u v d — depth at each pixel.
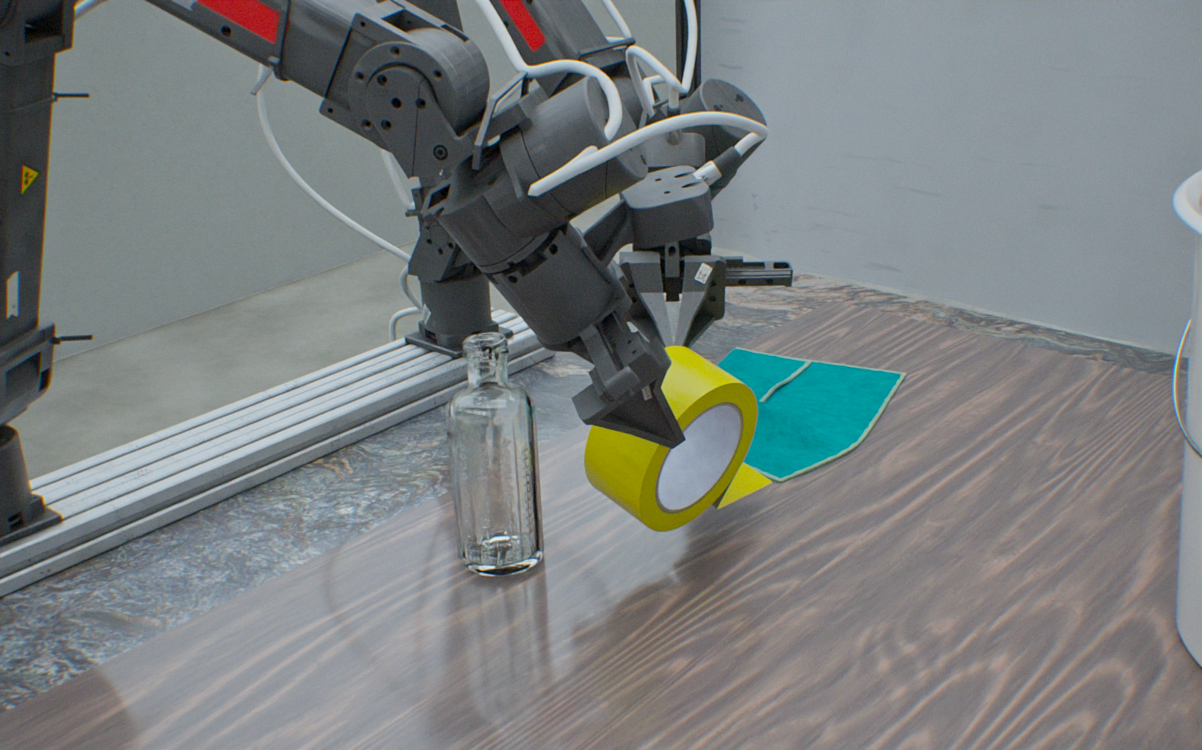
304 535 0.986
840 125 1.400
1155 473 1.023
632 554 0.940
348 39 0.732
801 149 1.435
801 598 0.882
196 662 0.840
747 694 0.791
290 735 0.771
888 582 0.896
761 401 1.155
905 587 0.890
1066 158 1.253
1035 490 1.005
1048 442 1.076
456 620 0.873
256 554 0.964
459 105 0.732
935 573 0.905
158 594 0.919
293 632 0.867
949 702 0.778
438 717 0.781
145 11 3.324
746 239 1.537
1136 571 0.899
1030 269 1.311
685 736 0.758
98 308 3.411
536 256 0.777
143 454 1.048
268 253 3.765
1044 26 1.226
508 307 3.595
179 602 0.909
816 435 1.083
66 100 3.224
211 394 3.131
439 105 0.728
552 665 0.824
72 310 3.359
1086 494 0.997
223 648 0.853
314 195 1.202
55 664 0.849
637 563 0.929
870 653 0.824
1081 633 0.836
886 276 1.424
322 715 0.787
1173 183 1.198
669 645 0.839
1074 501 0.988
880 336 1.294
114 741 0.772
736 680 0.804
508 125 0.731
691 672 0.813
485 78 0.771
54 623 0.891
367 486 1.053
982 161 1.308
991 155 1.299
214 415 1.110
